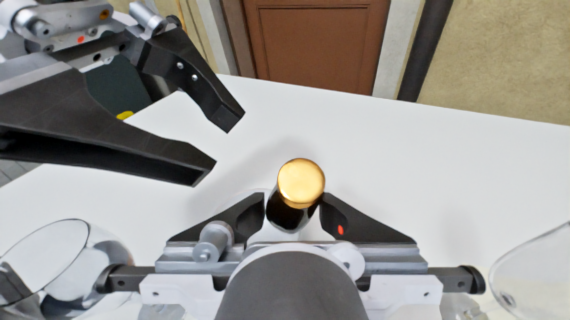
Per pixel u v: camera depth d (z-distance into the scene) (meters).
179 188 0.476
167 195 0.464
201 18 1.376
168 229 0.402
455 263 0.321
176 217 0.420
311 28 1.357
